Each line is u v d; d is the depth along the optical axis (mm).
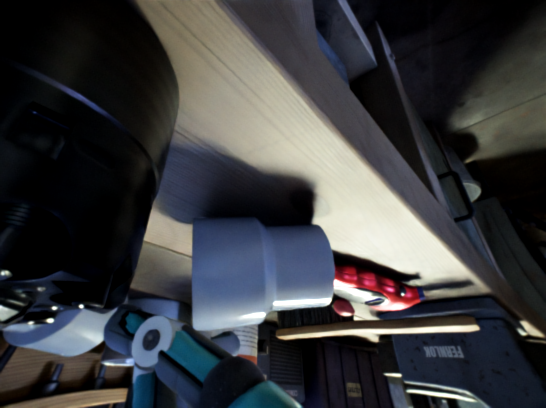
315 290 196
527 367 384
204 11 105
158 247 280
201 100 136
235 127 150
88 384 505
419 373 438
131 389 79
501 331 403
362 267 317
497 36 994
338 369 664
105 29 91
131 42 98
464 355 415
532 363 393
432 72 1077
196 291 171
